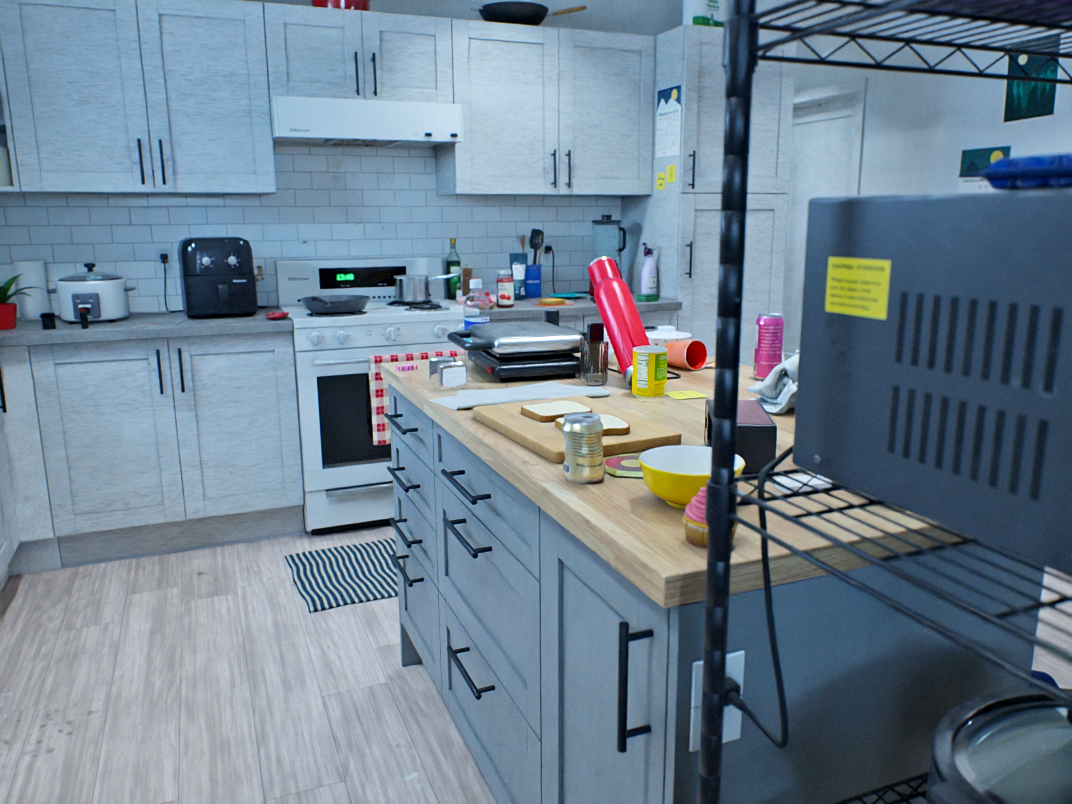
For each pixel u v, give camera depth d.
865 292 0.736
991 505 0.636
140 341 3.056
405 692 2.323
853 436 0.766
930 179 4.736
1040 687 0.527
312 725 2.175
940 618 1.100
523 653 1.458
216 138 3.264
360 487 3.429
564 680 1.290
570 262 4.285
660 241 3.998
